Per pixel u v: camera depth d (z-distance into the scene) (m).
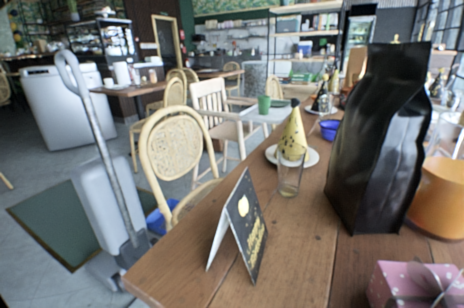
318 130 0.892
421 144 0.313
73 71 0.692
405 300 0.224
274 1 6.689
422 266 0.231
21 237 1.336
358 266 0.336
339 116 1.063
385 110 0.306
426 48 0.262
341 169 0.396
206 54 8.003
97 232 0.934
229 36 7.624
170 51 9.395
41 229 1.397
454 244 0.362
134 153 1.957
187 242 0.388
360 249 0.364
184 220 0.439
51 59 4.199
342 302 0.289
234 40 7.660
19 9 6.751
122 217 0.945
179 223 0.432
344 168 0.386
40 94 2.246
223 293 0.305
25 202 1.661
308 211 0.453
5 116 4.184
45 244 1.283
